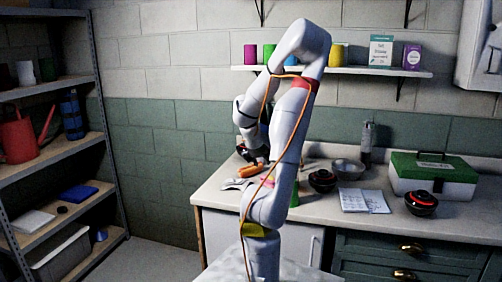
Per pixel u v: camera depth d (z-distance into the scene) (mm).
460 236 947
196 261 2154
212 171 1935
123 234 2323
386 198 1208
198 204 1260
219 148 1857
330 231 1823
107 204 2407
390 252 1101
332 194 1260
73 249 1885
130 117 1996
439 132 1413
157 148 2014
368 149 1455
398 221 1048
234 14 1535
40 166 1559
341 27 1398
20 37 1696
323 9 1390
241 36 1567
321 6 1388
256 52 1426
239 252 963
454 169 1153
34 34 1788
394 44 1343
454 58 1275
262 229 679
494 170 1362
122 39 1801
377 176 1408
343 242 1151
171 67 1767
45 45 1884
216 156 1885
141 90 1889
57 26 1931
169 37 1701
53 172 2061
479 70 1082
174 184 2079
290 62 1369
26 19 1708
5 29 1598
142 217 2312
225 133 1811
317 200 1218
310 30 660
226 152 1851
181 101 1824
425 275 1095
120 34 1793
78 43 1922
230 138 1807
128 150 2113
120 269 2056
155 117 1928
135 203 2281
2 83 1374
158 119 1926
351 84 1477
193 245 2239
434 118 1399
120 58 1860
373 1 1306
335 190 1292
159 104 1883
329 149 1615
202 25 1611
